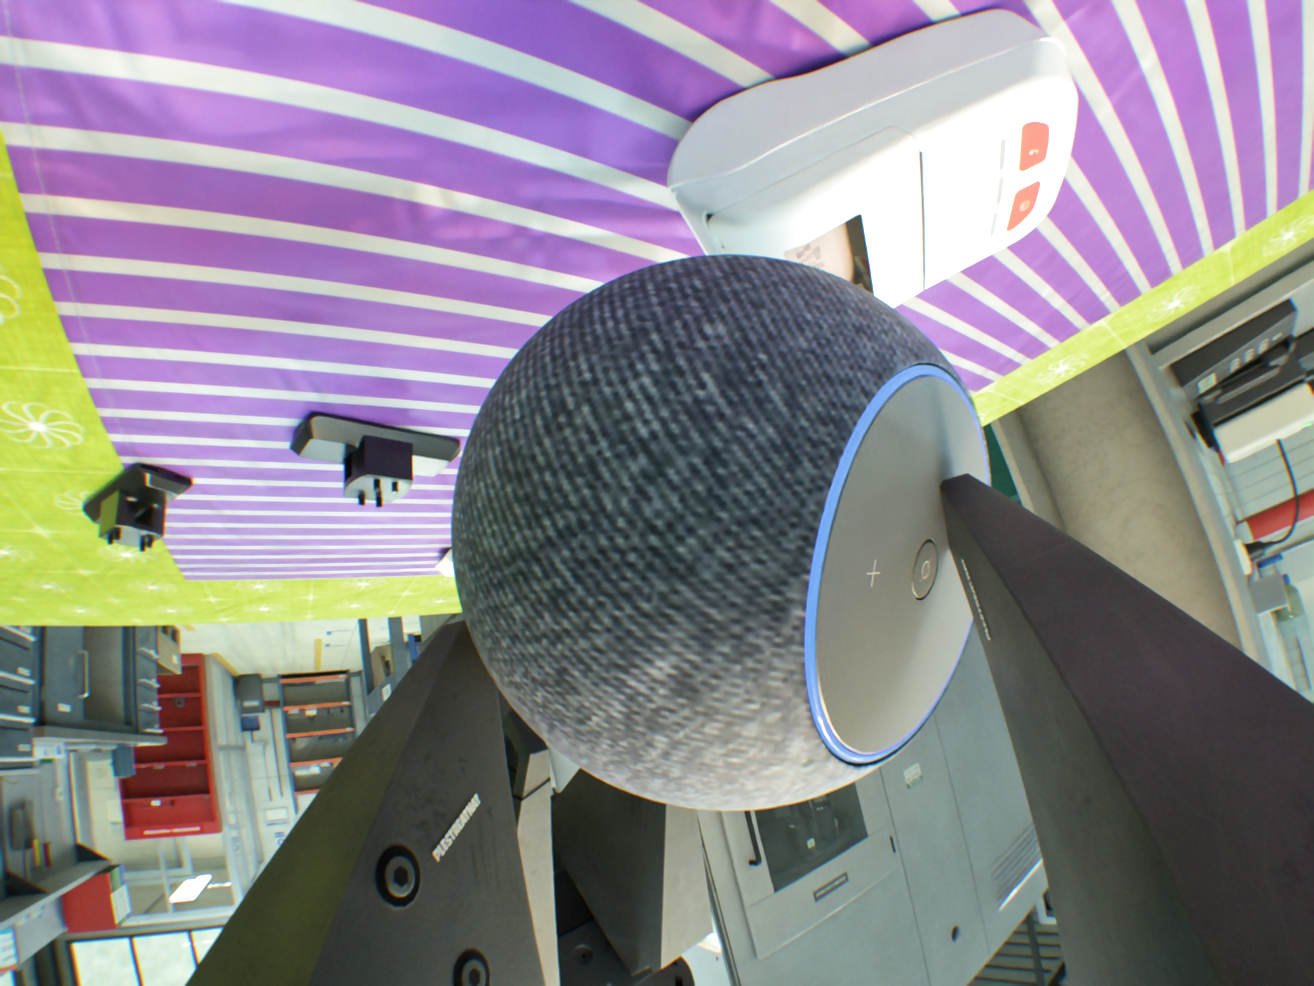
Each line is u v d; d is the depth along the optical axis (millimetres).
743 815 1477
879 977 1480
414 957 57
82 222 109
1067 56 143
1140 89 156
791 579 61
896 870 1709
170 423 209
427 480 339
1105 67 147
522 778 112
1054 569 60
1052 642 52
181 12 78
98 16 68
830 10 125
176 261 138
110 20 71
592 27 119
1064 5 124
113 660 2197
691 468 62
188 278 146
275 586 463
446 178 151
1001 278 270
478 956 66
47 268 115
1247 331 576
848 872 1580
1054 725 53
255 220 139
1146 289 308
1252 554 782
